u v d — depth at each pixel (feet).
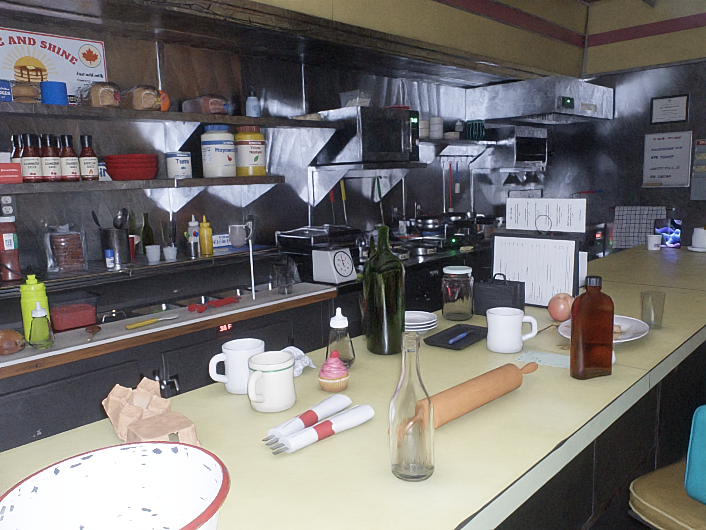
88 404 5.808
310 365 4.297
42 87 6.613
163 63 8.594
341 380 3.799
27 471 2.896
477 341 4.804
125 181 7.150
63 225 7.773
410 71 11.796
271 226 10.337
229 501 2.561
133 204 8.455
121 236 7.524
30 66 7.302
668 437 7.469
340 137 10.340
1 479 2.825
